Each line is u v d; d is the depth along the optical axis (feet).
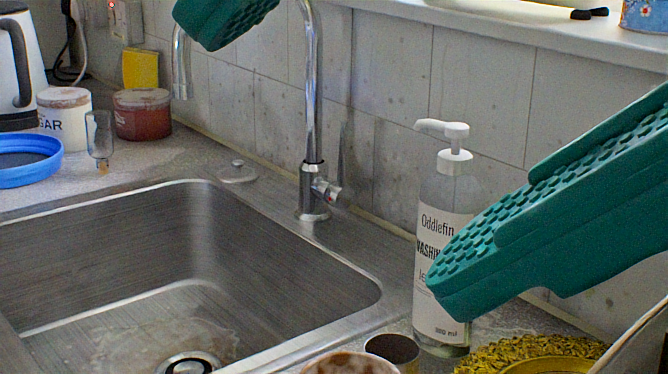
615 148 0.448
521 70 2.693
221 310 3.825
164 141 4.516
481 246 0.490
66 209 3.594
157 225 3.910
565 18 2.693
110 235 3.761
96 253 3.736
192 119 4.776
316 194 3.393
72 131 4.263
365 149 3.479
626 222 0.404
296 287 3.446
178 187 3.933
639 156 0.388
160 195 3.883
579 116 2.545
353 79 3.441
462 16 2.782
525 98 2.705
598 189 0.407
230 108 4.371
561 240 0.429
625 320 2.571
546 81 2.620
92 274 3.748
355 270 3.088
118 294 3.860
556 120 2.621
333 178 3.722
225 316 3.774
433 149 3.128
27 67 4.424
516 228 0.446
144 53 4.812
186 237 4.021
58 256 3.620
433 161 3.143
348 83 3.475
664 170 0.383
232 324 3.708
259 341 3.577
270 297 3.634
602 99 2.463
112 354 3.463
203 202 3.970
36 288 3.588
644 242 0.407
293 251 3.423
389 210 3.435
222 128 4.496
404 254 3.196
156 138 4.522
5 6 4.536
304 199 3.456
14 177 3.783
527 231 0.441
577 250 0.427
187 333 3.630
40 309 3.623
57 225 3.583
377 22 3.234
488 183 2.929
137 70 4.838
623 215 0.403
